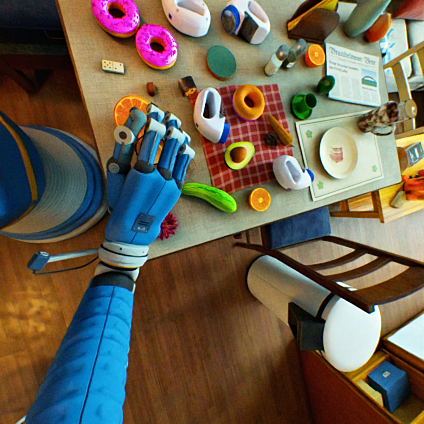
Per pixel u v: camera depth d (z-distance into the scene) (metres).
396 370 1.634
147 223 0.346
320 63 0.633
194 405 1.262
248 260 1.399
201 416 1.277
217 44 0.552
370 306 0.511
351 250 1.731
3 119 0.541
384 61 1.241
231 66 0.552
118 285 0.333
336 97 0.683
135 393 1.149
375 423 0.972
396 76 0.973
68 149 0.831
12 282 0.972
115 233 0.325
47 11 0.676
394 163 0.798
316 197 0.659
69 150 0.832
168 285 1.216
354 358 0.773
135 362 1.151
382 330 1.853
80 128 1.072
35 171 0.577
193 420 1.260
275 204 0.610
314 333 0.739
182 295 1.244
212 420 1.301
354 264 1.741
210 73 0.543
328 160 0.670
